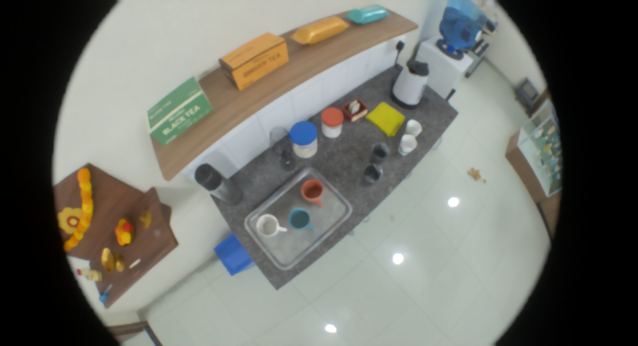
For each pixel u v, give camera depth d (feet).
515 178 5.149
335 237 2.394
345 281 4.587
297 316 4.288
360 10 1.479
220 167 2.466
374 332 3.962
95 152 1.019
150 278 3.161
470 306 3.787
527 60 4.781
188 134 1.213
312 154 2.780
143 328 3.830
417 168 5.595
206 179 1.820
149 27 0.785
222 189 2.094
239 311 4.355
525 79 5.742
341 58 1.429
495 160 5.504
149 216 1.662
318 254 2.328
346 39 1.510
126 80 0.926
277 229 2.229
